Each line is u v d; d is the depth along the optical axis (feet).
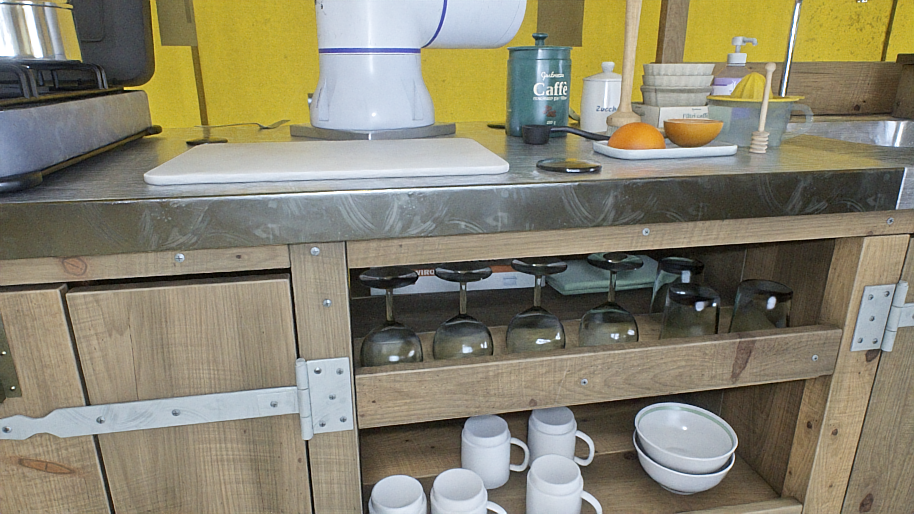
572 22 3.961
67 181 1.928
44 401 1.931
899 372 2.608
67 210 1.672
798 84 4.081
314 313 2.010
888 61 4.162
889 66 4.169
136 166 2.201
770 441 3.050
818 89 4.121
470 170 2.011
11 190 1.687
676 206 2.031
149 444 2.049
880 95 4.228
